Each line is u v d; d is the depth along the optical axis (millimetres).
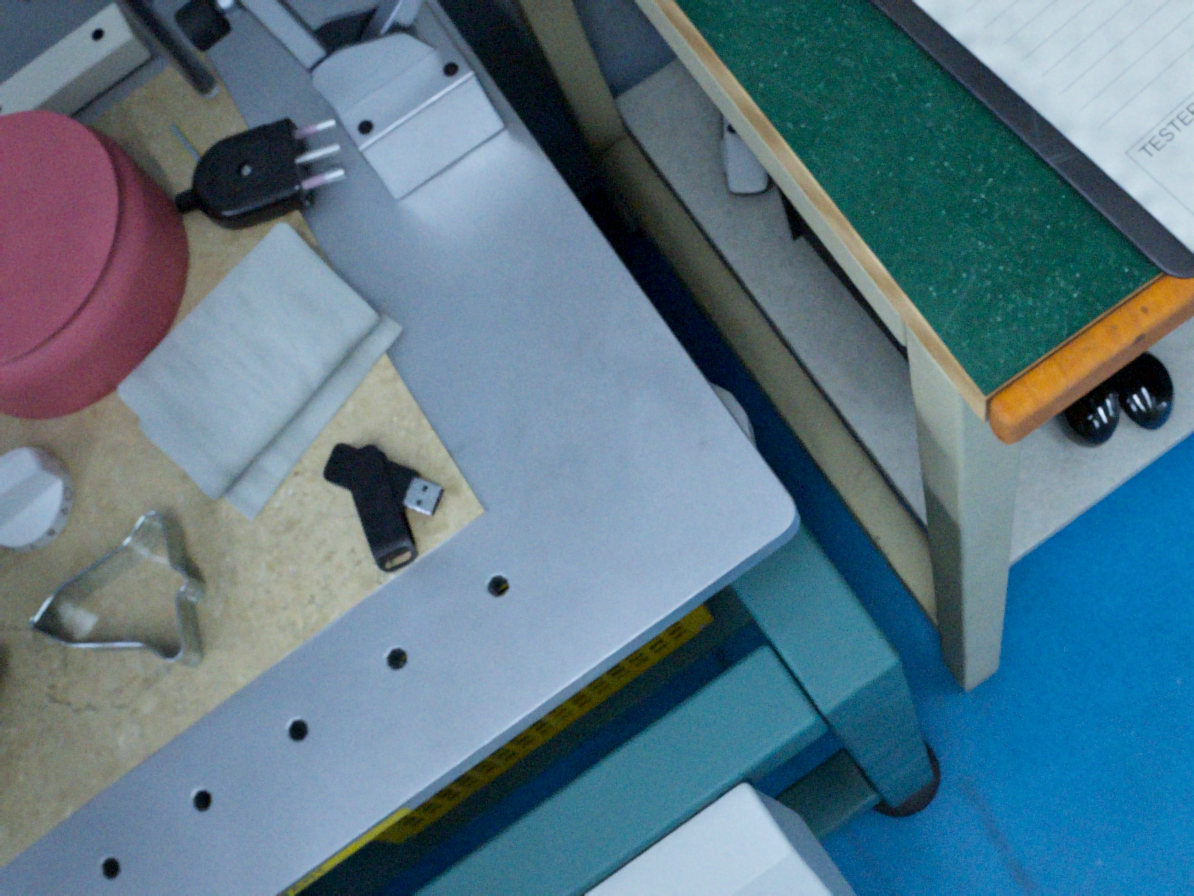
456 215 661
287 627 613
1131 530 1417
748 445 630
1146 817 1350
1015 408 558
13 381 598
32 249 600
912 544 1238
